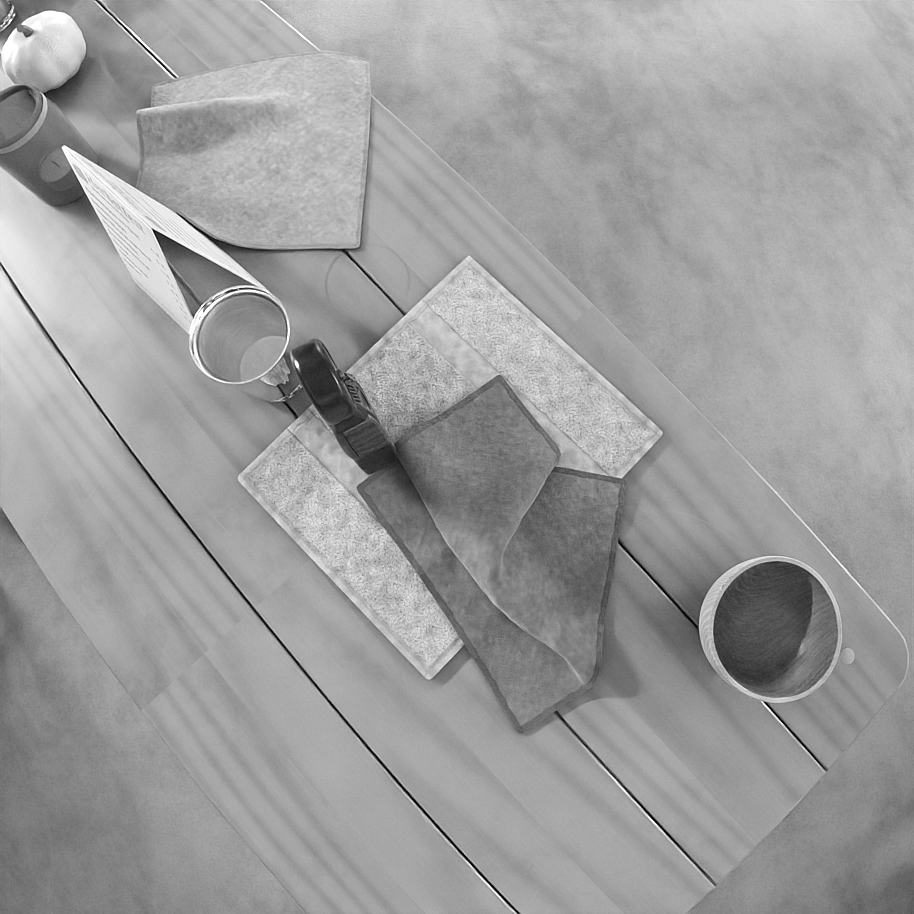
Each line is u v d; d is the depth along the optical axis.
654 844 0.408
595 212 1.330
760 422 1.241
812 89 1.387
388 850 0.411
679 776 0.416
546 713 0.423
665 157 1.353
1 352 0.483
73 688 1.173
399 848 0.411
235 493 0.457
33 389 0.476
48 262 0.496
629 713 0.424
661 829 0.411
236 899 1.097
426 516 0.445
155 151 0.506
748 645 0.420
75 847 1.115
